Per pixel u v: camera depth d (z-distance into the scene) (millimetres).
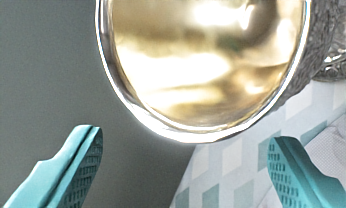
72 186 117
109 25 148
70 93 362
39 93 335
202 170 316
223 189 305
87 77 367
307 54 108
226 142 296
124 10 152
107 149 457
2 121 322
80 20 324
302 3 97
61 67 337
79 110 384
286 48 177
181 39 174
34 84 325
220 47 184
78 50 340
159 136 533
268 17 183
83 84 368
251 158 284
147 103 144
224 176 302
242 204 295
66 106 368
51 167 121
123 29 152
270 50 182
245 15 186
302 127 255
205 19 181
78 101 376
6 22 277
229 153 296
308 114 251
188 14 175
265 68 179
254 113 110
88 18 329
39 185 111
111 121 433
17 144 348
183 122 136
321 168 247
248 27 187
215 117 143
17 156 356
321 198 112
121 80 146
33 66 315
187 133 127
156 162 569
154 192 621
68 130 388
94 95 388
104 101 405
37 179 115
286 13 177
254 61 183
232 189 299
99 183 485
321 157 246
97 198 502
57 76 339
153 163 564
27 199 104
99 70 374
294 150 142
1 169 351
